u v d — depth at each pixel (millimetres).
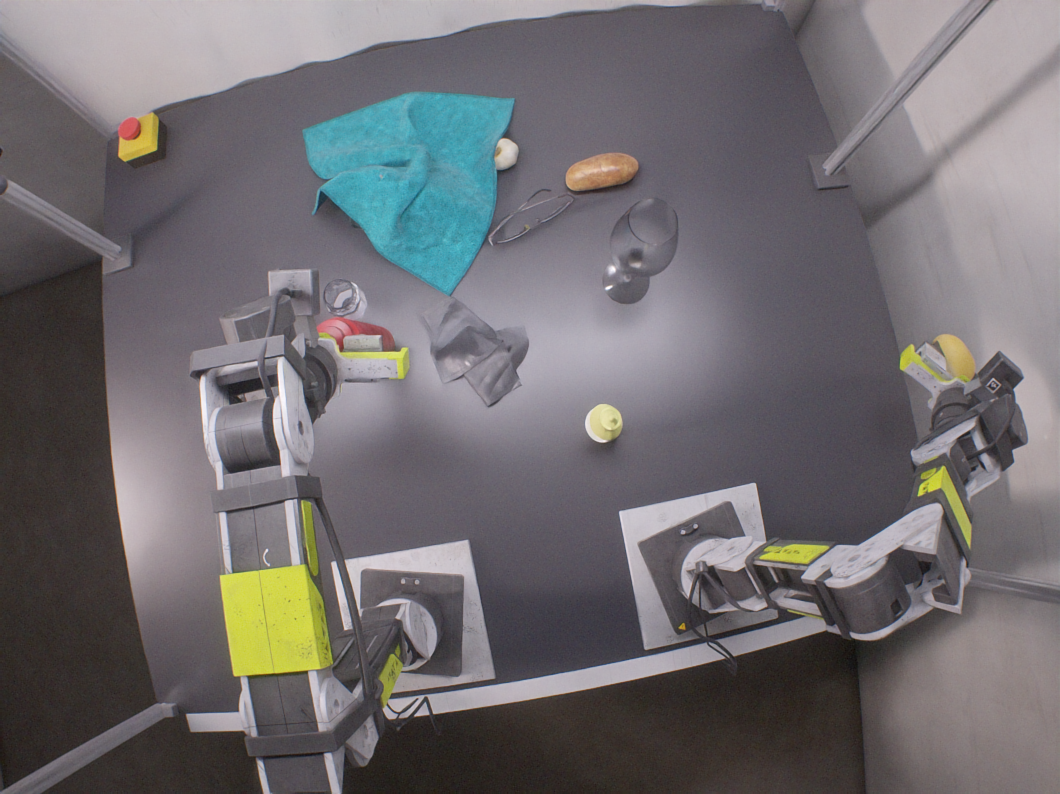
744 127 949
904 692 1414
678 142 946
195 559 879
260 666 412
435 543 881
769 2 960
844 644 1707
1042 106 724
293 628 418
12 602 1732
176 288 927
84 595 1737
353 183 841
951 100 917
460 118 948
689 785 1666
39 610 1730
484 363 888
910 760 1377
